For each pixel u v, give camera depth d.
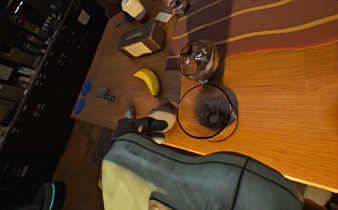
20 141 2.285
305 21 0.295
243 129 0.298
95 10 3.190
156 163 0.081
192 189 0.067
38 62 2.522
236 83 0.338
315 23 0.283
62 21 2.677
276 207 0.053
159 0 0.695
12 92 2.304
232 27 0.395
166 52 0.531
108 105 0.647
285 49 0.298
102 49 0.924
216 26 0.430
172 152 0.089
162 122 0.182
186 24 0.514
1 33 2.474
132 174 0.082
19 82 2.428
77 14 2.897
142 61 0.605
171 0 0.627
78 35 2.924
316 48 0.271
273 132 0.267
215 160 0.071
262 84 0.305
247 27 0.368
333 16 0.270
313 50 0.273
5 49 2.253
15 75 2.627
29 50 2.586
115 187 0.091
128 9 0.620
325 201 0.607
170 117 0.356
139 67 0.603
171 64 0.488
